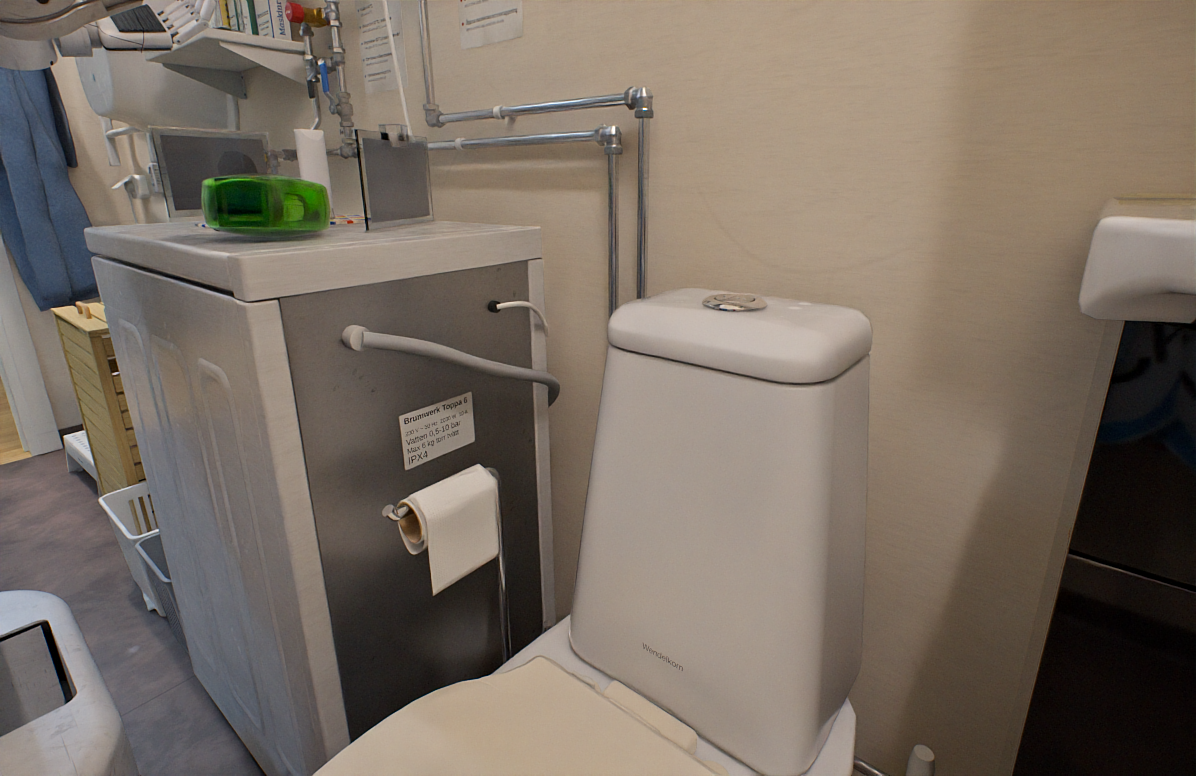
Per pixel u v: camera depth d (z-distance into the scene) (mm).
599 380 951
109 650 1259
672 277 819
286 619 705
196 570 946
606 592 640
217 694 1059
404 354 707
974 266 591
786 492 500
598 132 796
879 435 688
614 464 611
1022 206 556
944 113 579
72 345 1578
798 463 494
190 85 1499
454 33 983
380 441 703
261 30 1265
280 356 595
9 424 2439
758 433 505
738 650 544
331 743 721
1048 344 567
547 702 579
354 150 1187
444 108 1040
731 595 541
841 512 541
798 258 702
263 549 701
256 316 571
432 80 1005
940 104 579
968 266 595
